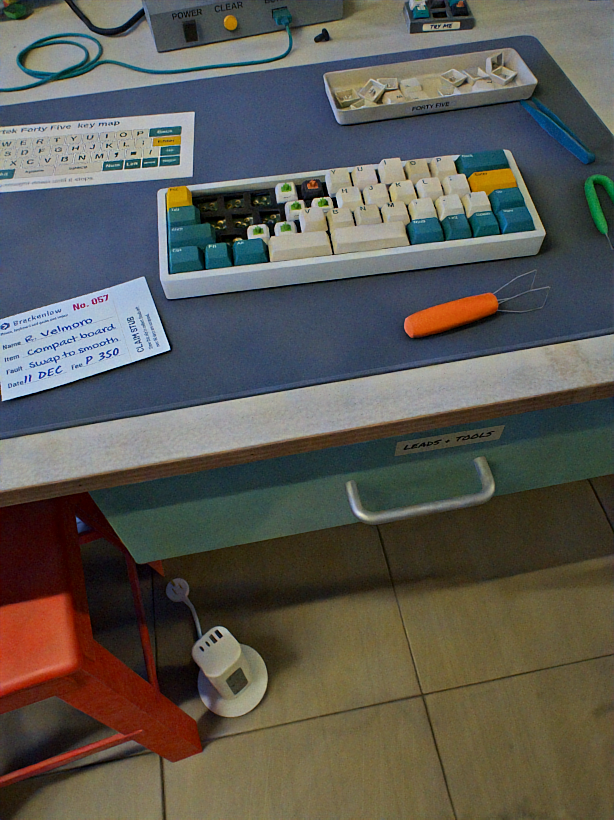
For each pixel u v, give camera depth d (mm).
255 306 433
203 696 984
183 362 408
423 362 401
